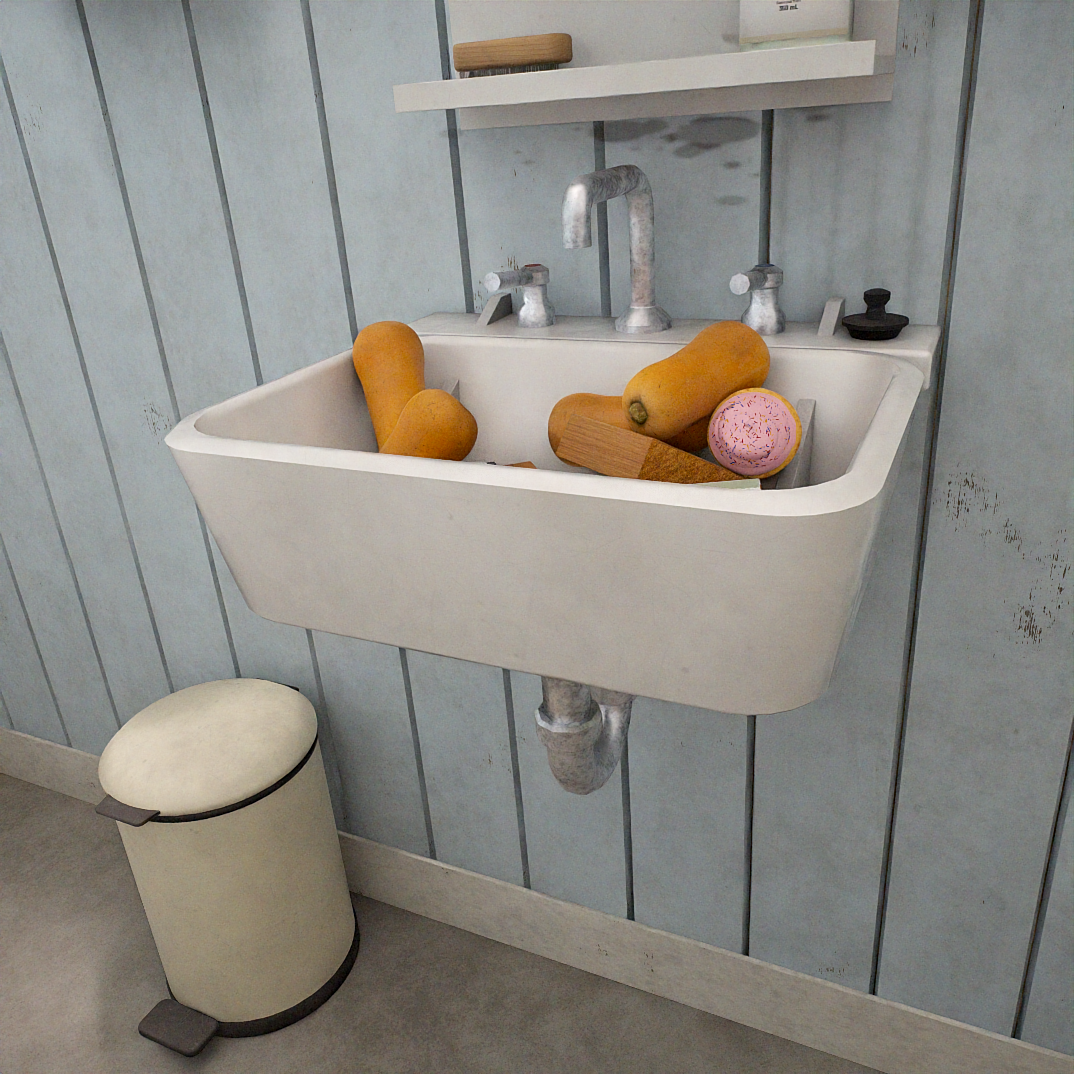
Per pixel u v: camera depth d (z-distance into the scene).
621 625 0.527
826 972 1.058
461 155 0.855
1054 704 0.823
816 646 0.502
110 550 1.312
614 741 0.822
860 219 0.734
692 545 0.477
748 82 0.636
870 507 0.464
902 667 0.872
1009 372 0.732
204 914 1.091
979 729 0.862
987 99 0.668
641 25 0.743
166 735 1.098
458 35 0.809
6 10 1.012
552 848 1.169
